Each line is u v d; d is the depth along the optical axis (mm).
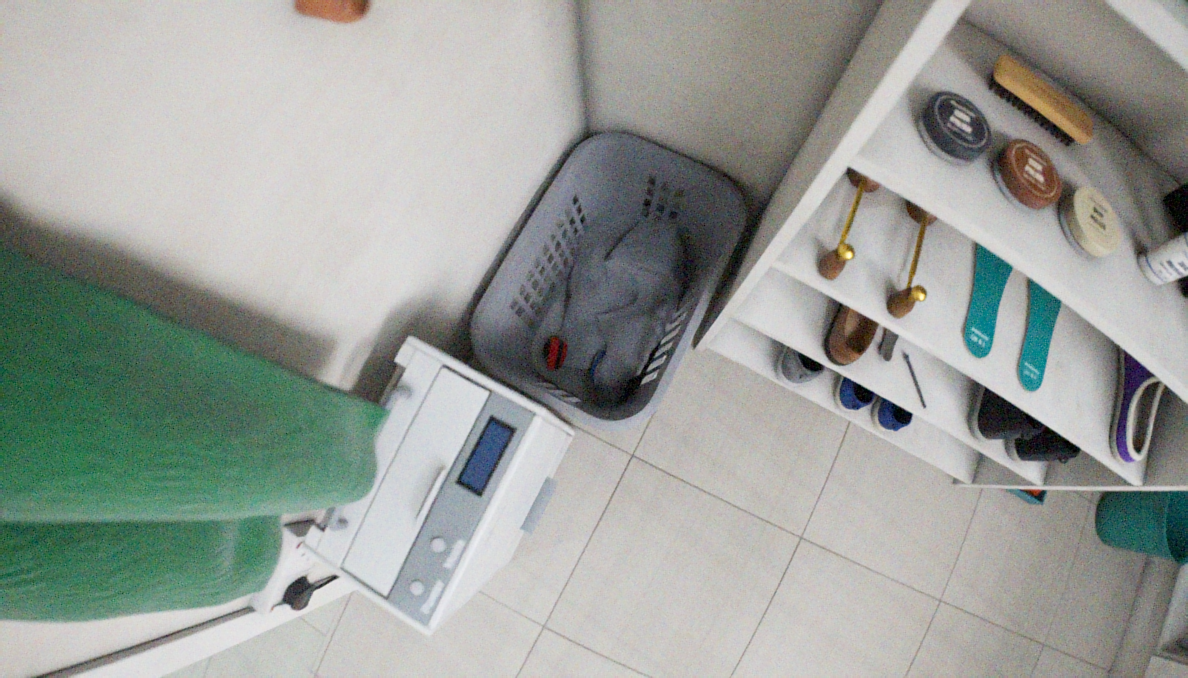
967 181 376
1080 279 359
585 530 1081
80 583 221
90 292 197
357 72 395
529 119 777
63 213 201
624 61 794
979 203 372
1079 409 575
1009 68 374
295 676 991
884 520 1083
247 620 567
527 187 915
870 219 628
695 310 902
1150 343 348
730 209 975
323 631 1020
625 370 1048
